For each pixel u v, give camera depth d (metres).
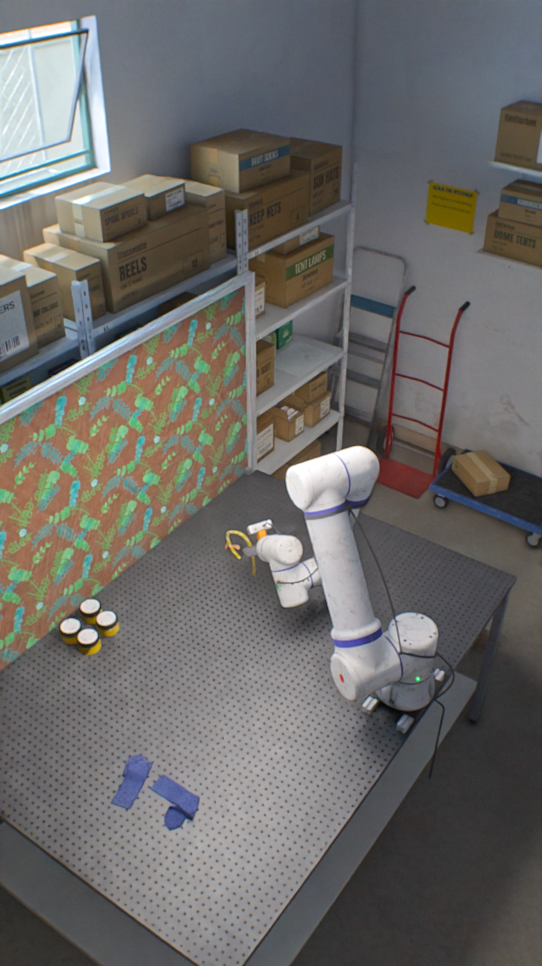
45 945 3.070
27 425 2.674
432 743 3.523
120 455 3.120
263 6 3.829
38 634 3.090
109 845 2.453
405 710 2.800
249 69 3.921
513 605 4.490
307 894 3.003
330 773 2.651
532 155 3.990
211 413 3.520
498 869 3.306
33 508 2.833
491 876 3.283
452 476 5.124
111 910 2.953
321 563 2.609
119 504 3.220
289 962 2.807
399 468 5.467
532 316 4.721
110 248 3.072
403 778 3.389
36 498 2.828
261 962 2.807
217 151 3.573
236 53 3.808
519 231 4.243
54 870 3.073
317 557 2.620
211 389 3.457
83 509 3.054
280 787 2.611
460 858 3.349
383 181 4.863
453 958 3.027
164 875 2.379
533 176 4.316
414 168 4.704
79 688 2.923
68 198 3.134
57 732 2.775
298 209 3.918
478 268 4.777
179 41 3.502
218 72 3.763
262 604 3.248
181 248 3.377
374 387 5.363
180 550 3.497
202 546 3.520
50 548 2.978
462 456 5.119
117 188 3.217
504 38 4.043
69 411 2.812
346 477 2.573
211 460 3.649
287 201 3.824
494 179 4.453
